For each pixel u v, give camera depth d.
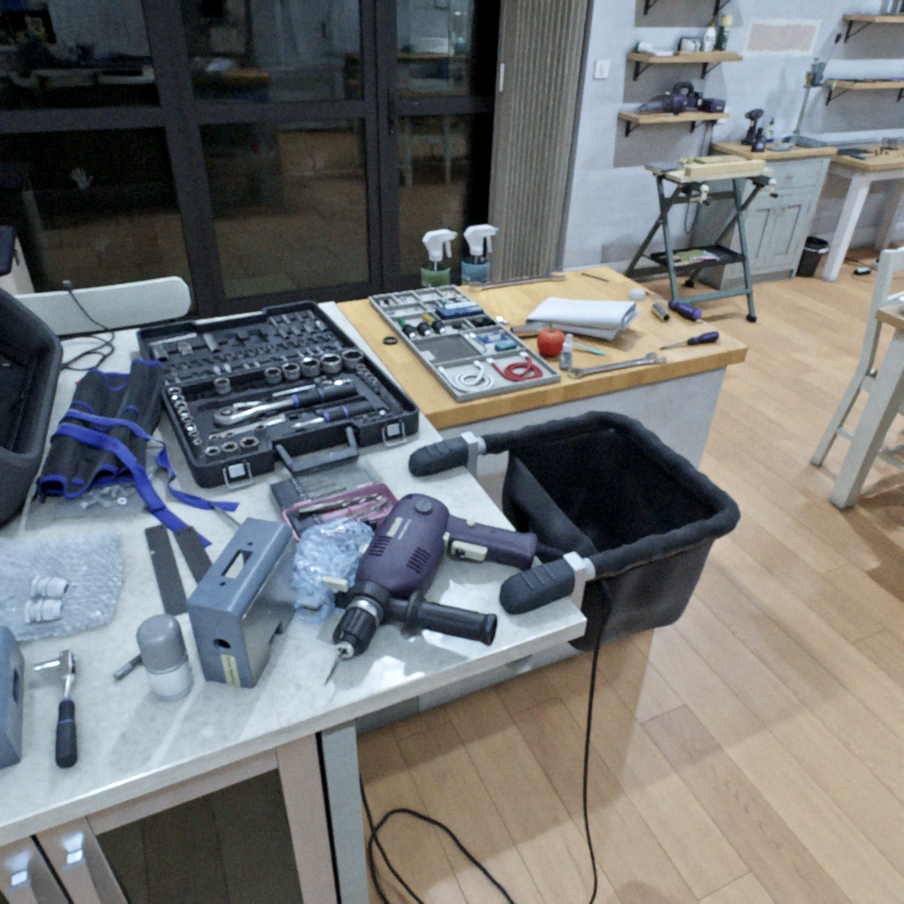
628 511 1.295
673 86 3.925
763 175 3.744
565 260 4.227
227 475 1.102
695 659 2.019
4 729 0.696
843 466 2.570
